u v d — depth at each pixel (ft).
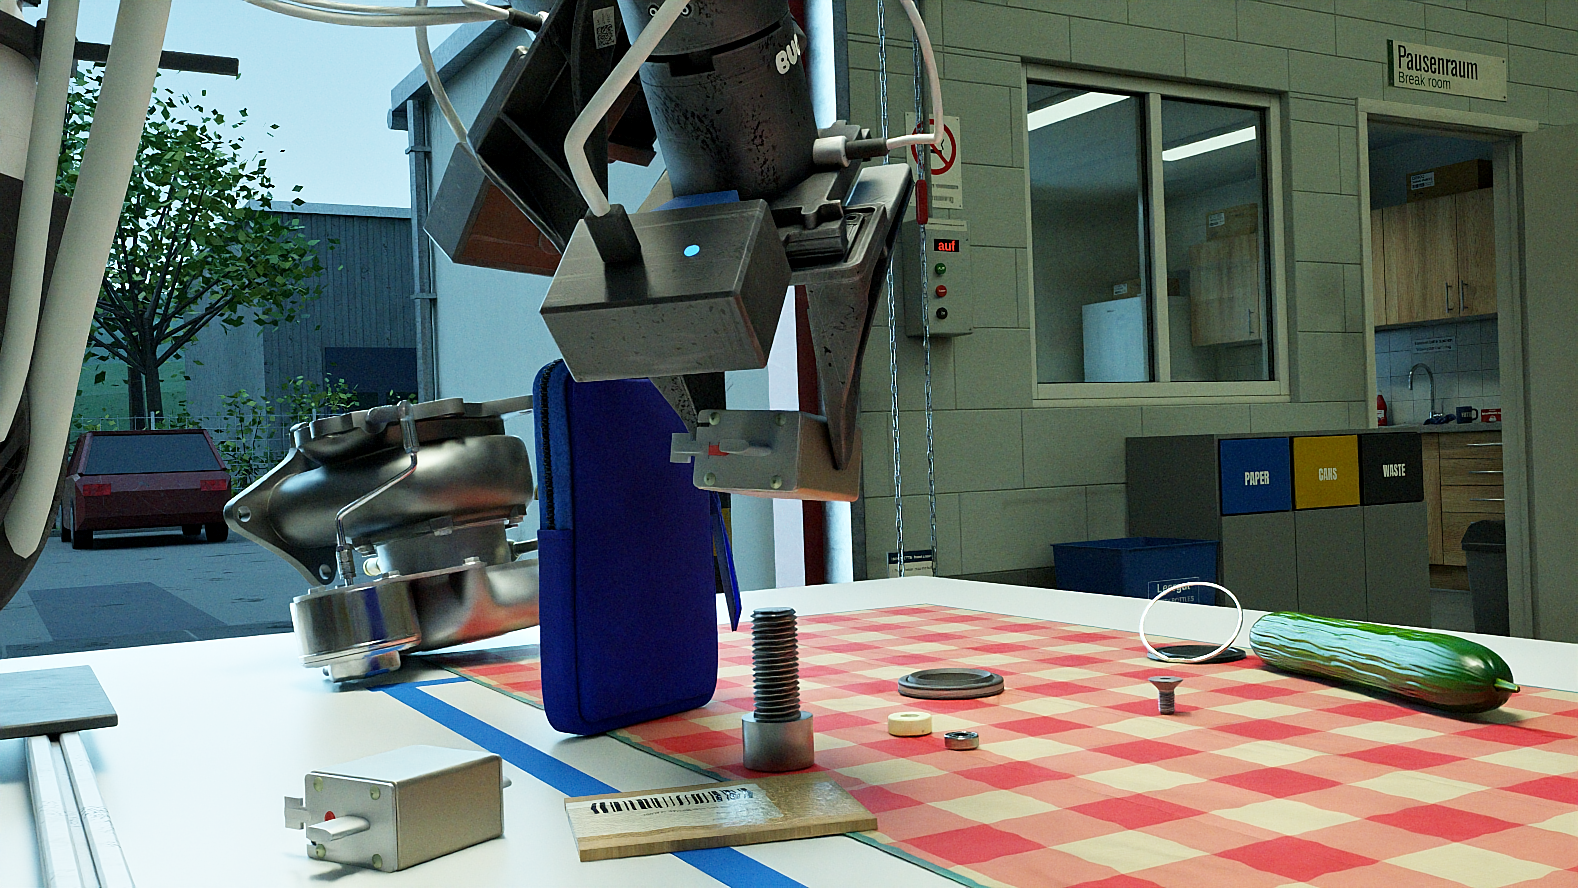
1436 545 25.621
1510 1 18.723
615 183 18.497
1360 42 17.264
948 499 14.111
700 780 1.916
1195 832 1.570
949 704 2.394
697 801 1.742
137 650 3.571
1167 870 1.438
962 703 2.399
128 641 25.438
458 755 1.668
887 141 1.664
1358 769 1.826
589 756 2.097
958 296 13.794
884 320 13.778
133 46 0.568
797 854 1.549
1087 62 15.116
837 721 2.280
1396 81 17.557
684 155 1.645
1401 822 1.585
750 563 15.595
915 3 14.028
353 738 2.306
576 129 1.354
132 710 2.666
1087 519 15.002
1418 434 15.655
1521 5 18.837
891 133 13.858
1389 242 27.220
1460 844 1.495
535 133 1.896
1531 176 18.657
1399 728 2.081
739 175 1.638
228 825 1.773
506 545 3.229
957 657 2.920
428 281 25.674
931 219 13.651
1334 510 14.956
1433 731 2.053
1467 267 25.838
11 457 0.587
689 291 1.388
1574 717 2.119
